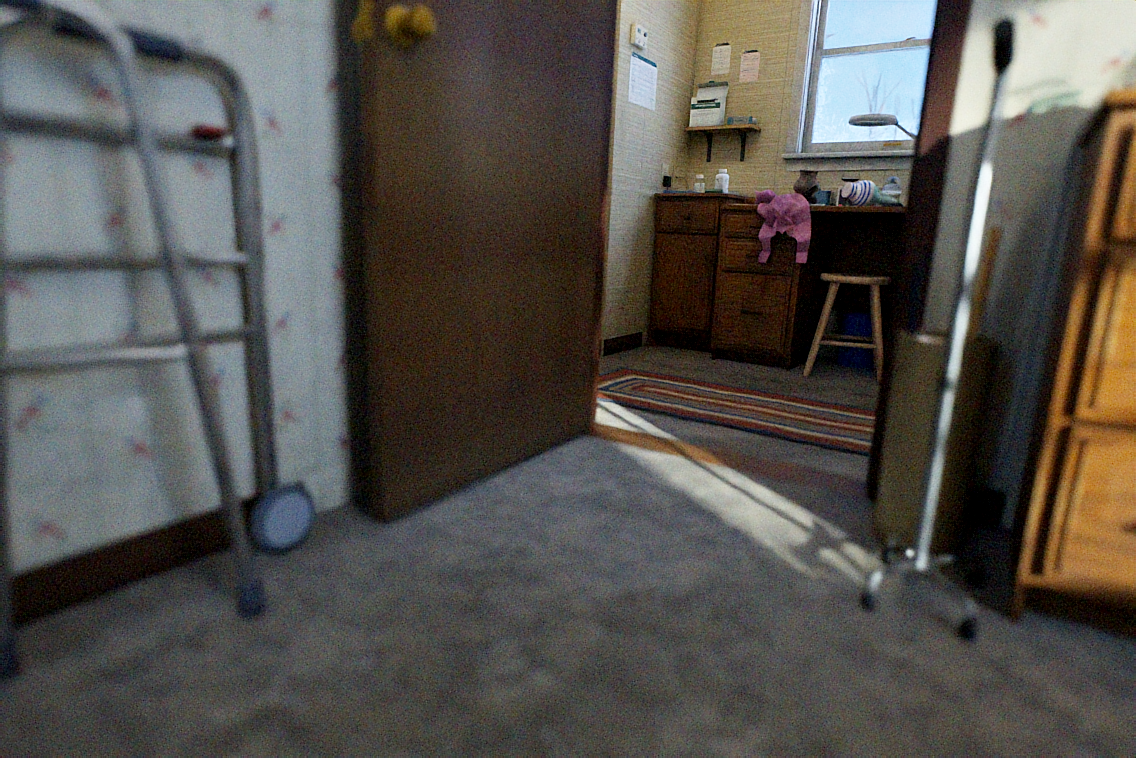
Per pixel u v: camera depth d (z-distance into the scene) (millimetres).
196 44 1057
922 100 1446
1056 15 1273
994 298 1394
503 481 1608
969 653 1000
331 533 1302
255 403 1236
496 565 1204
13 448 937
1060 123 1295
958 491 1265
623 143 3172
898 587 1185
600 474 1681
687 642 999
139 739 771
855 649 998
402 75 1195
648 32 3211
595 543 1306
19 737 767
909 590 1176
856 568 1248
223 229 1137
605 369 2987
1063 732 843
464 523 1371
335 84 1274
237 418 1210
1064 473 993
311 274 1293
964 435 1237
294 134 1220
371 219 1205
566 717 834
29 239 917
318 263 1302
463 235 1397
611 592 1129
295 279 1266
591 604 1090
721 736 813
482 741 789
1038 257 1346
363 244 1385
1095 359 951
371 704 843
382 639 976
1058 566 1012
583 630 1018
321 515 1381
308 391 1327
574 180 1734
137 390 1062
